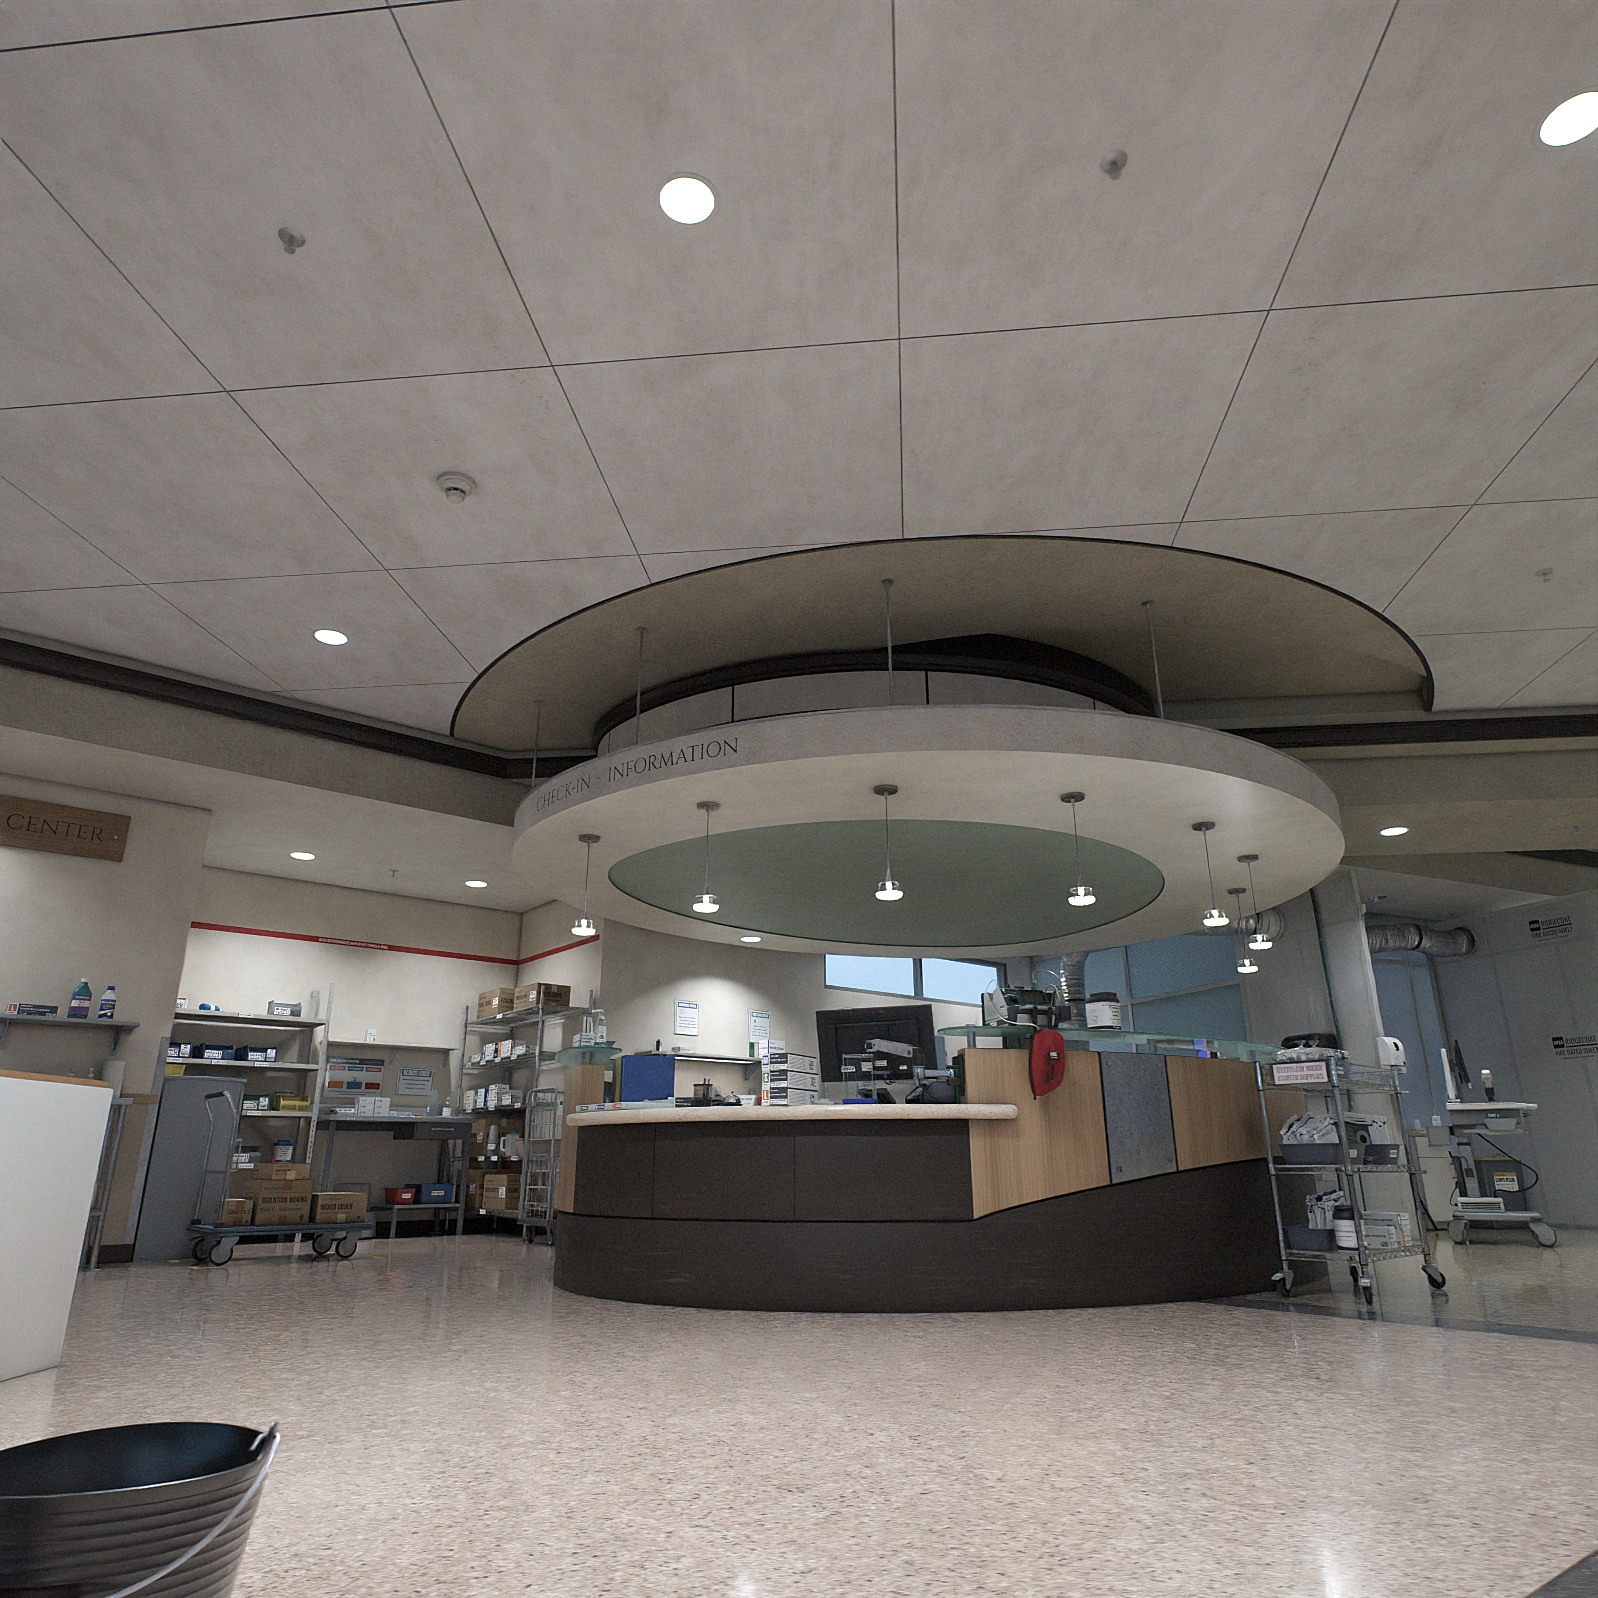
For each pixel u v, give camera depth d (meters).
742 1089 9.292
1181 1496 1.811
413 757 7.183
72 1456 1.304
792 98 2.968
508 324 3.764
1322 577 5.413
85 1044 6.395
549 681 6.540
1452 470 4.578
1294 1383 2.729
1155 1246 4.351
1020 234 3.406
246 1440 1.331
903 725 5.022
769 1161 4.259
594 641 6.041
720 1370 2.927
